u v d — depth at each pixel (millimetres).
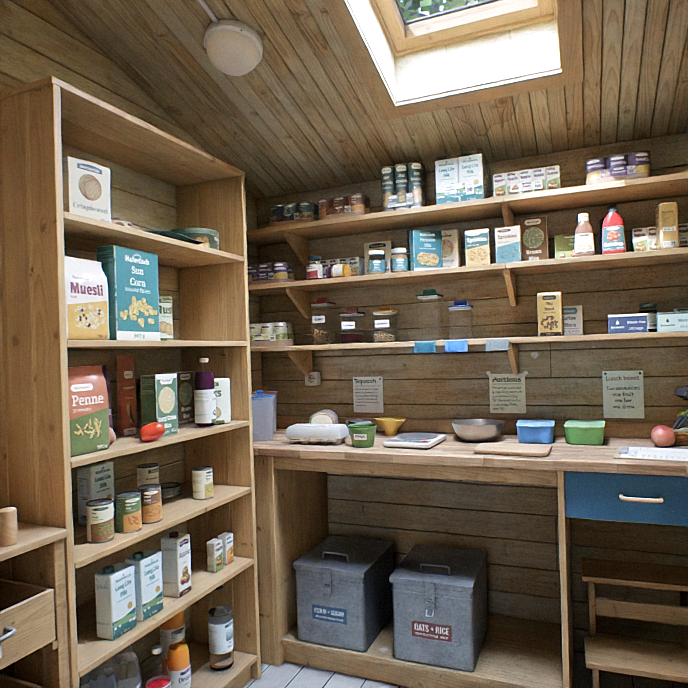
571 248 2253
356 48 1869
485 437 2203
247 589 2216
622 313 2251
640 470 1742
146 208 2172
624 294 2248
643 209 2218
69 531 1424
